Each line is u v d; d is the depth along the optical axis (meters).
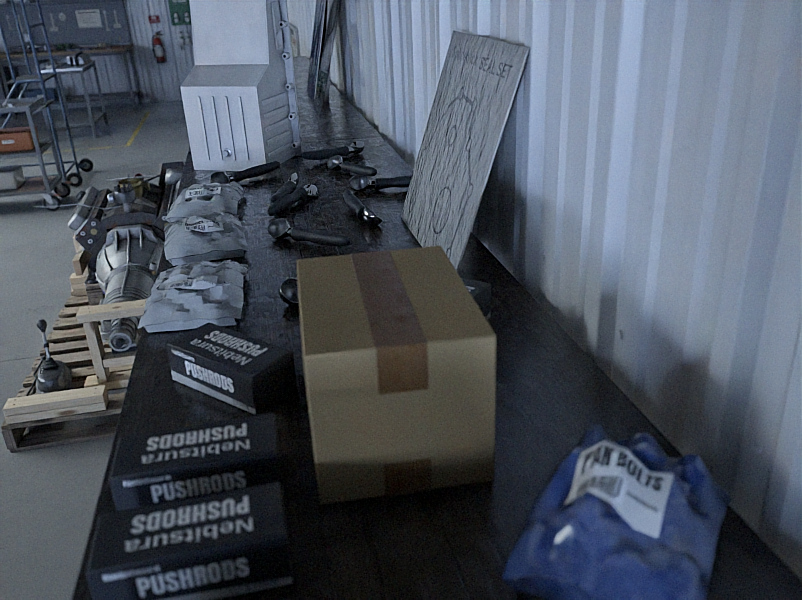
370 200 1.679
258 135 1.928
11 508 2.714
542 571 0.579
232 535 0.608
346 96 3.116
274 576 0.622
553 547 0.581
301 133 2.425
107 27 11.113
